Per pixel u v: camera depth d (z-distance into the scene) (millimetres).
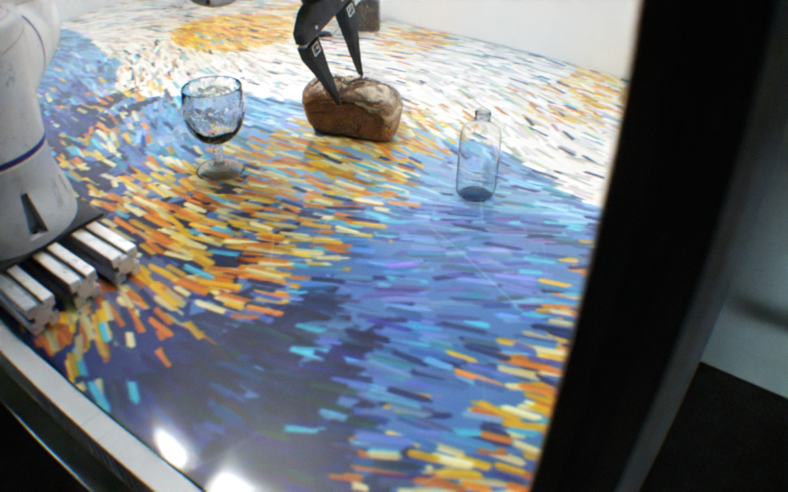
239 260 874
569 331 769
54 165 844
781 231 1476
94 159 1108
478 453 624
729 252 212
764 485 1410
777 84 169
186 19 1820
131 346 733
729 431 1561
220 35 1683
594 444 286
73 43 1672
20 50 725
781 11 158
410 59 1530
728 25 170
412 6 1734
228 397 677
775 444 1513
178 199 999
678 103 199
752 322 1627
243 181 1046
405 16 1762
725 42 173
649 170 206
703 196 198
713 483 1430
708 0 178
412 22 1758
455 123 1238
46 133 1199
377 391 690
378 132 1145
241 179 1051
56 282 798
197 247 896
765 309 1588
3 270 772
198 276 843
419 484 594
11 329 753
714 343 1727
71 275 772
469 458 619
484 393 689
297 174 1066
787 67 216
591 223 963
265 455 617
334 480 596
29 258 812
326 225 946
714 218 199
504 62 1533
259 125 1218
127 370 702
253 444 627
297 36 996
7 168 753
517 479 598
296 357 728
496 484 593
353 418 659
